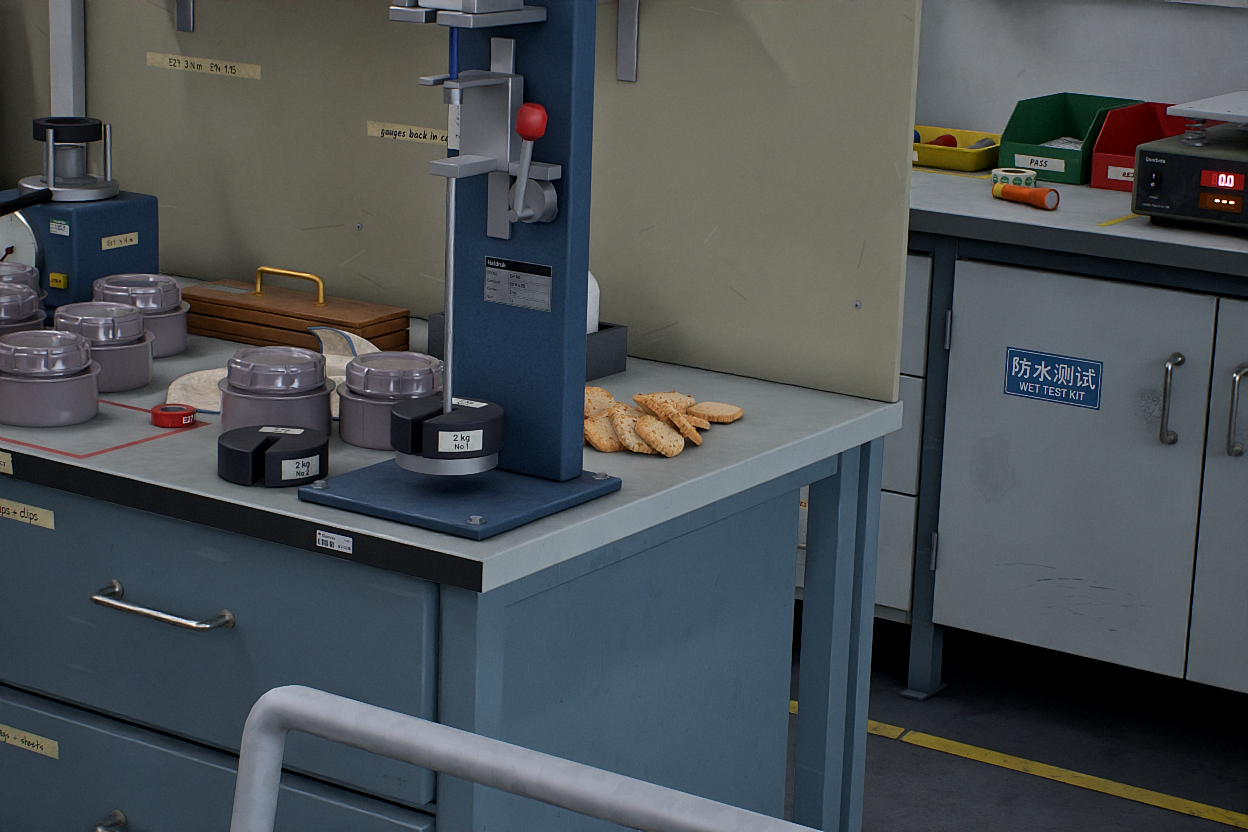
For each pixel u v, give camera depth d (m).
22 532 2.565
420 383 2.555
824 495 2.820
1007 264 4.233
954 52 4.823
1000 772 3.973
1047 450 4.071
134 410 2.674
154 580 2.476
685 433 2.590
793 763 3.980
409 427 2.338
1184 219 3.937
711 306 2.917
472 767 1.414
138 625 2.499
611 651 2.551
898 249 2.774
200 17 3.256
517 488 2.393
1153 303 3.930
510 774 1.399
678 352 2.952
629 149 2.940
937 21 4.831
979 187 4.295
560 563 2.386
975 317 4.099
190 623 2.406
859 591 2.892
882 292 2.794
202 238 3.322
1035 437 4.079
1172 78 4.600
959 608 4.209
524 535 2.292
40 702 2.621
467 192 2.413
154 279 2.957
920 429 4.201
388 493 2.363
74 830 2.602
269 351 2.623
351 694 2.363
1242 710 4.273
